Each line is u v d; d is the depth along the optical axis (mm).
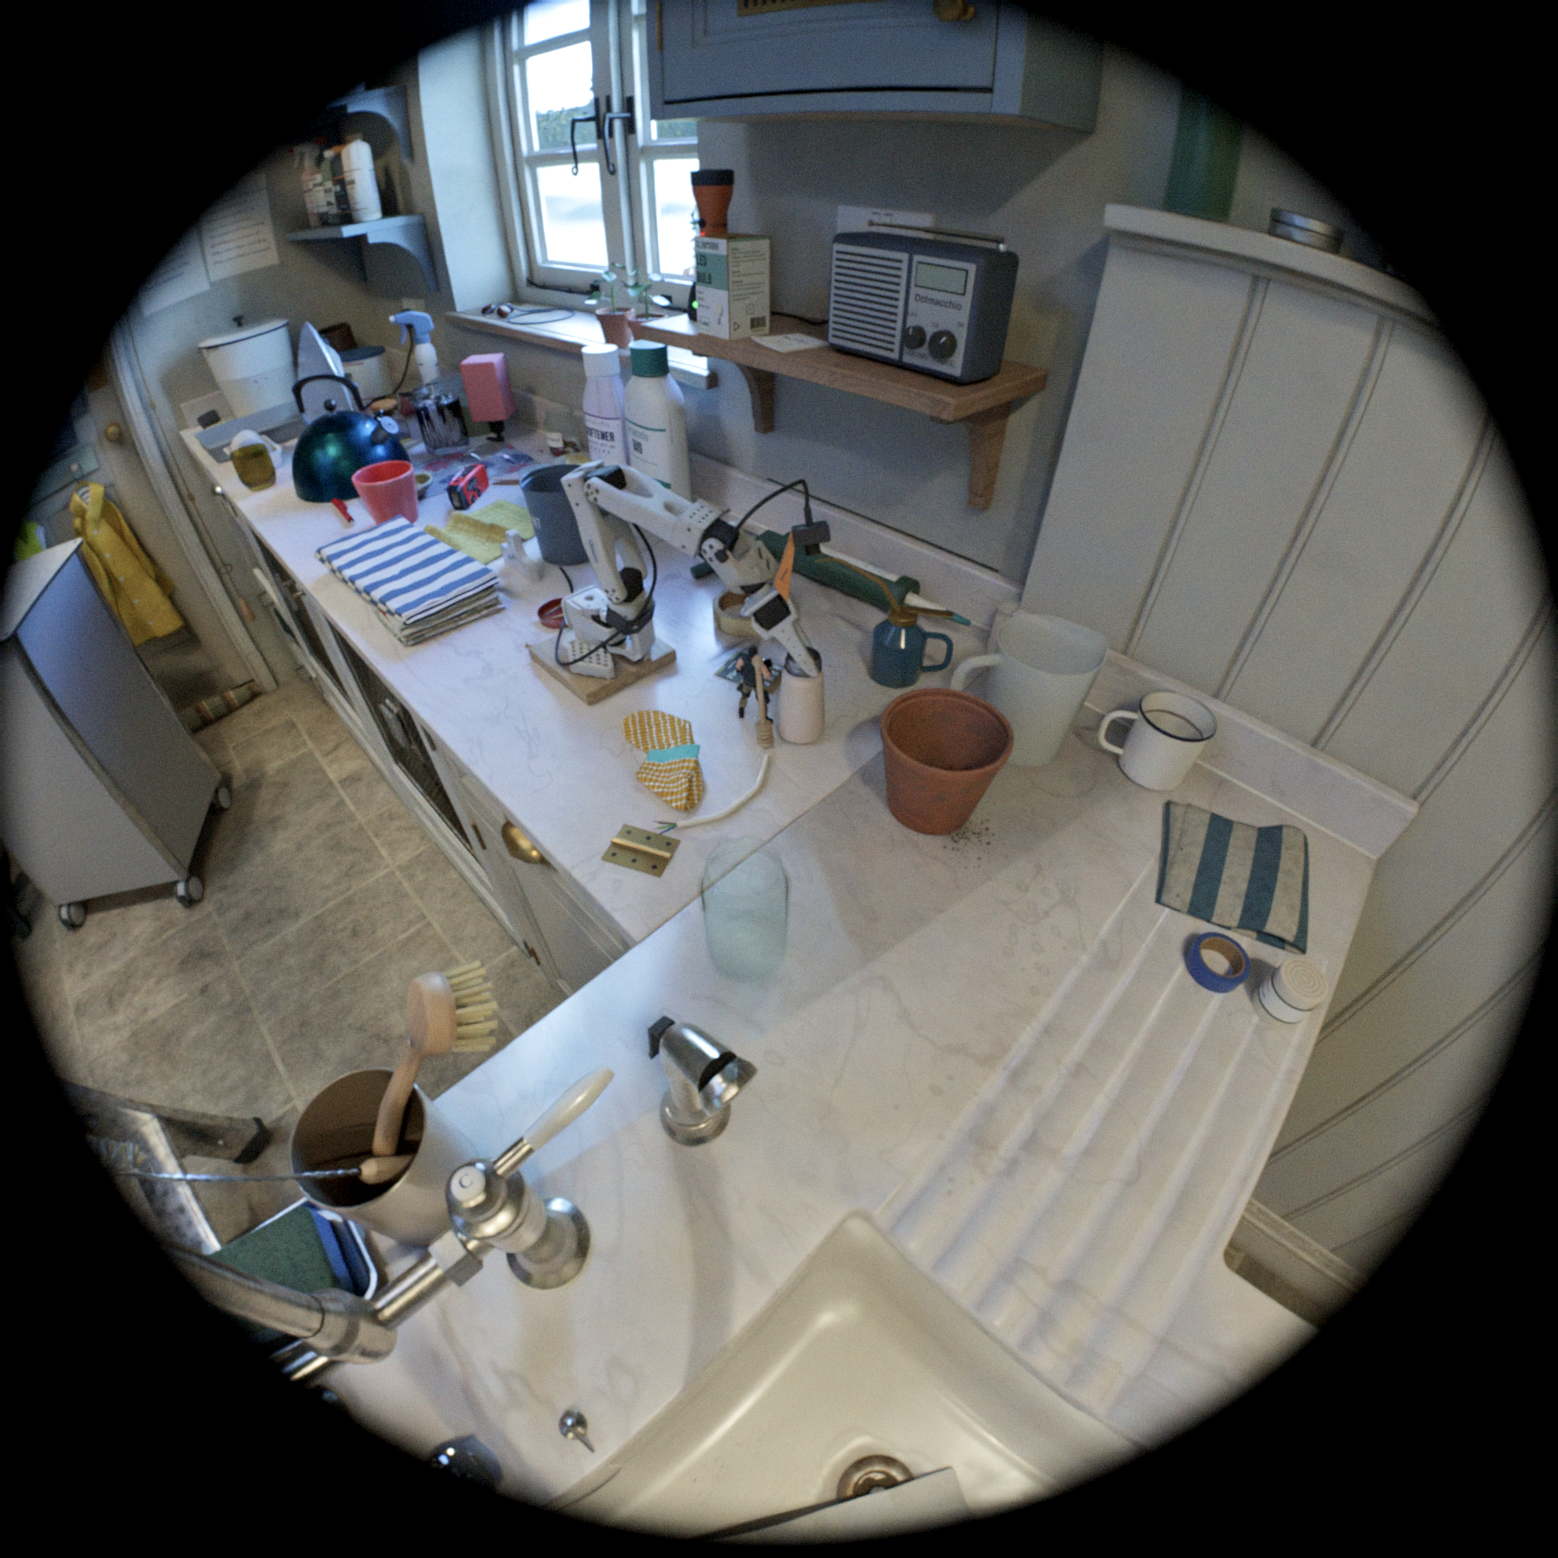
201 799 1761
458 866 1581
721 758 765
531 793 723
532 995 1521
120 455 1702
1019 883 645
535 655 875
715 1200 450
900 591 937
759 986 568
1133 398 644
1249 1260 1113
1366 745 639
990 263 586
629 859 659
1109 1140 476
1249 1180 448
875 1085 509
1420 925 672
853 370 708
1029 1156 470
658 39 658
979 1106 501
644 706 829
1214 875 639
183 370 1659
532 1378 367
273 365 1647
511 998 1514
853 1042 534
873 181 759
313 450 1238
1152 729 694
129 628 1886
